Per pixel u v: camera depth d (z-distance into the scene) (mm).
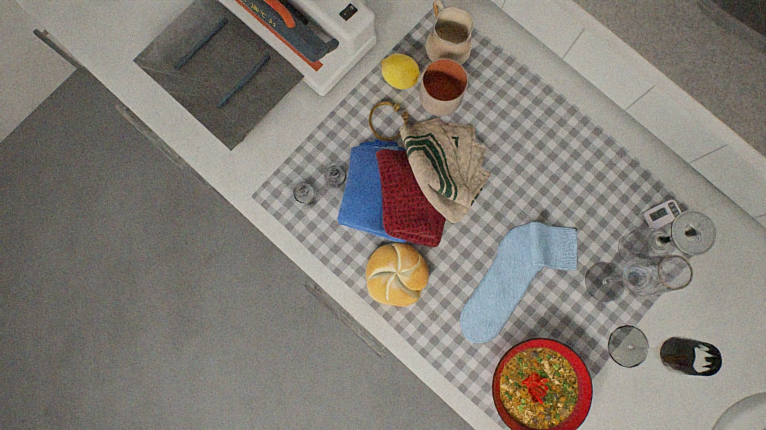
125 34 1088
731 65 439
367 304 1008
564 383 956
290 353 1870
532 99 1071
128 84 1072
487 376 988
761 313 1010
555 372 958
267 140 1056
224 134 1006
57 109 2001
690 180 1049
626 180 1046
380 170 983
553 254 1014
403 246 988
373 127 1060
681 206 1040
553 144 1057
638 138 1061
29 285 1900
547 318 1005
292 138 1057
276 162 1049
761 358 997
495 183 1043
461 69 1003
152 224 1937
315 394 1850
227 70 1026
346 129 1059
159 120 1061
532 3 1015
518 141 1057
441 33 1078
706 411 982
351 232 1027
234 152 1052
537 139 1058
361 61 1082
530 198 1040
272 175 1044
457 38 1079
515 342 998
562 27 1007
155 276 1908
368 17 970
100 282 1904
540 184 1045
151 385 1851
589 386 938
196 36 1036
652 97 978
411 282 968
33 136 1984
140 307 1891
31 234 1928
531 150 1054
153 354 1867
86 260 1915
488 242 1027
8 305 1889
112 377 1854
